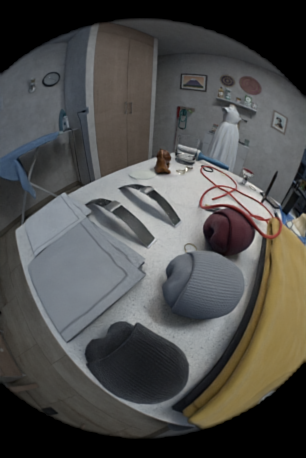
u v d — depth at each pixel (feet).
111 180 1.004
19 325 1.726
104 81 2.186
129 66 2.084
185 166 1.284
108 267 0.443
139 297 0.449
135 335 0.234
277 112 1.680
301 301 0.206
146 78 2.860
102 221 0.699
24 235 0.605
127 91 2.957
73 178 5.623
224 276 0.300
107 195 0.861
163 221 0.712
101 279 0.412
